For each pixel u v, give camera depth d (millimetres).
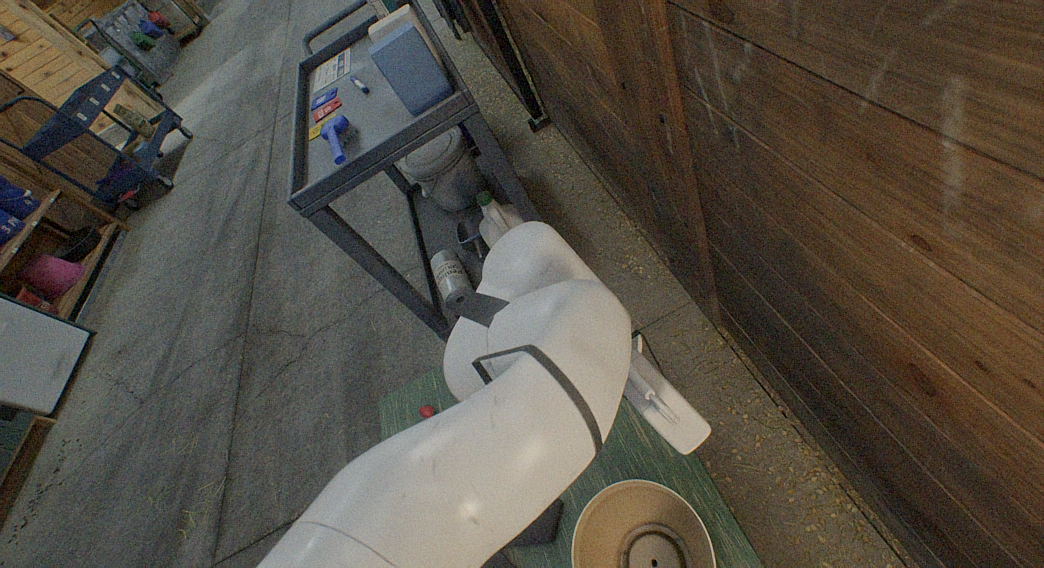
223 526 1634
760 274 849
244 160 3633
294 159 1111
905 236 450
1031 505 502
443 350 1690
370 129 1108
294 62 4659
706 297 1231
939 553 783
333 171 980
